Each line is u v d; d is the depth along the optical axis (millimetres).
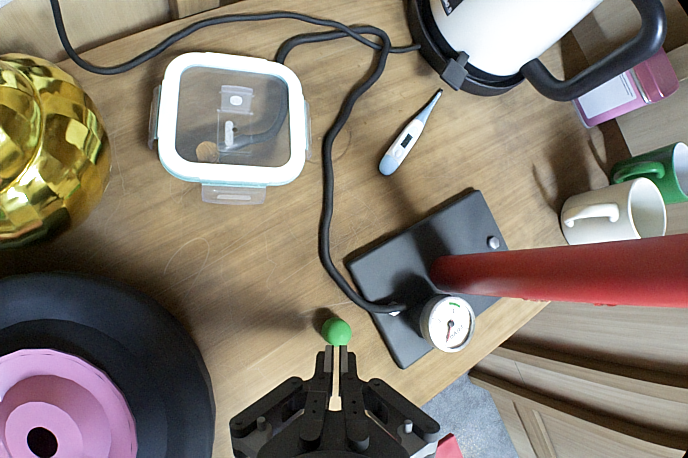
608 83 414
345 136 360
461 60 366
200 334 300
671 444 636
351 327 340
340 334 307
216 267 310
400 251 351
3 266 257
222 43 333
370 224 358
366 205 359
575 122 467
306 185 342
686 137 455
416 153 383
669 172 389
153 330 249
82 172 211
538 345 985
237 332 309
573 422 922
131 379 240
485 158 410
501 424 1414
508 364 1165
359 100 369
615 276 176
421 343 347
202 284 305
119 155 295
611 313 718
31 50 298
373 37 384
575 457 1042
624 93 402
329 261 331
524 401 1103
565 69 476
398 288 346
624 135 544
